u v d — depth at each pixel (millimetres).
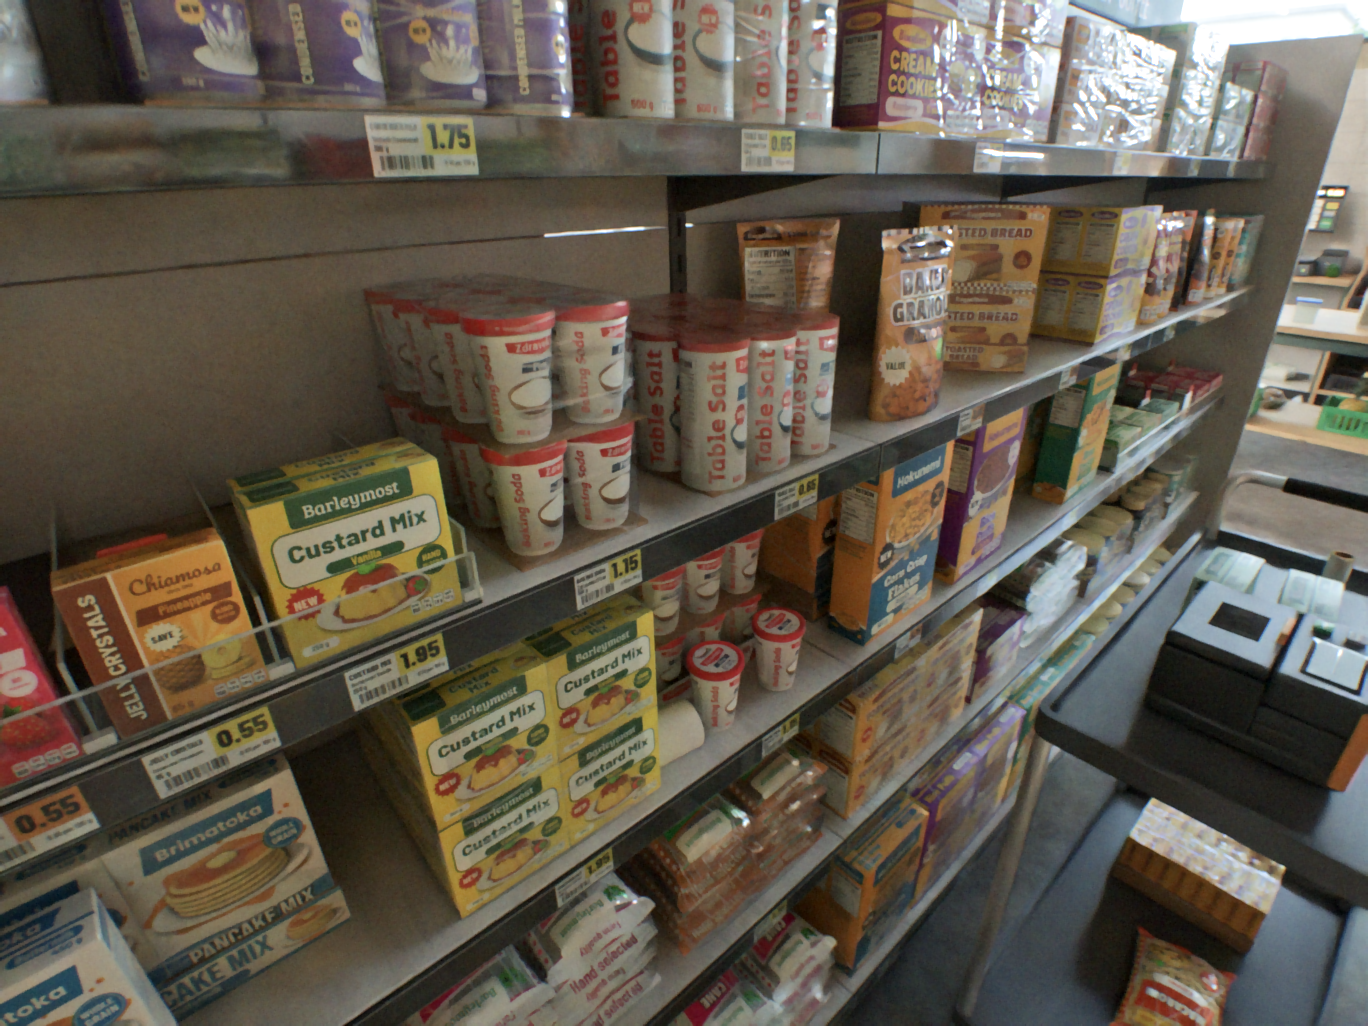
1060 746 807
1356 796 705
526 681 609
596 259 920
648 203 946
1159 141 1353
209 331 658
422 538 491
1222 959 1154
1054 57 951
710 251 1046
